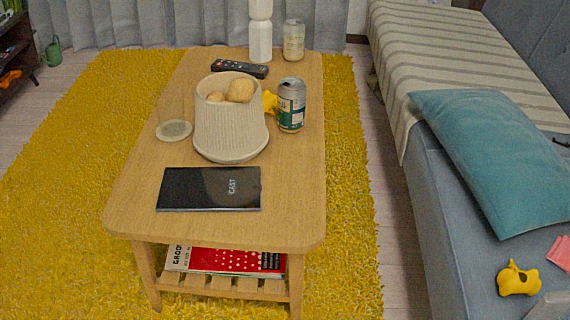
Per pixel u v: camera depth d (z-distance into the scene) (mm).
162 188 829
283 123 978
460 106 929
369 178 1467
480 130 854
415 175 1016
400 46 1381
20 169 1404
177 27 2137
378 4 1716
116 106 1754
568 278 666
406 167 1109
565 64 1171
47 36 2203
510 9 1557
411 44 1408
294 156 933
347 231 1256
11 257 1088
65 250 1156
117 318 984
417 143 1017
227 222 780
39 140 1549
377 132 1678
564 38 1191
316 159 928
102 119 1672
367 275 1141
